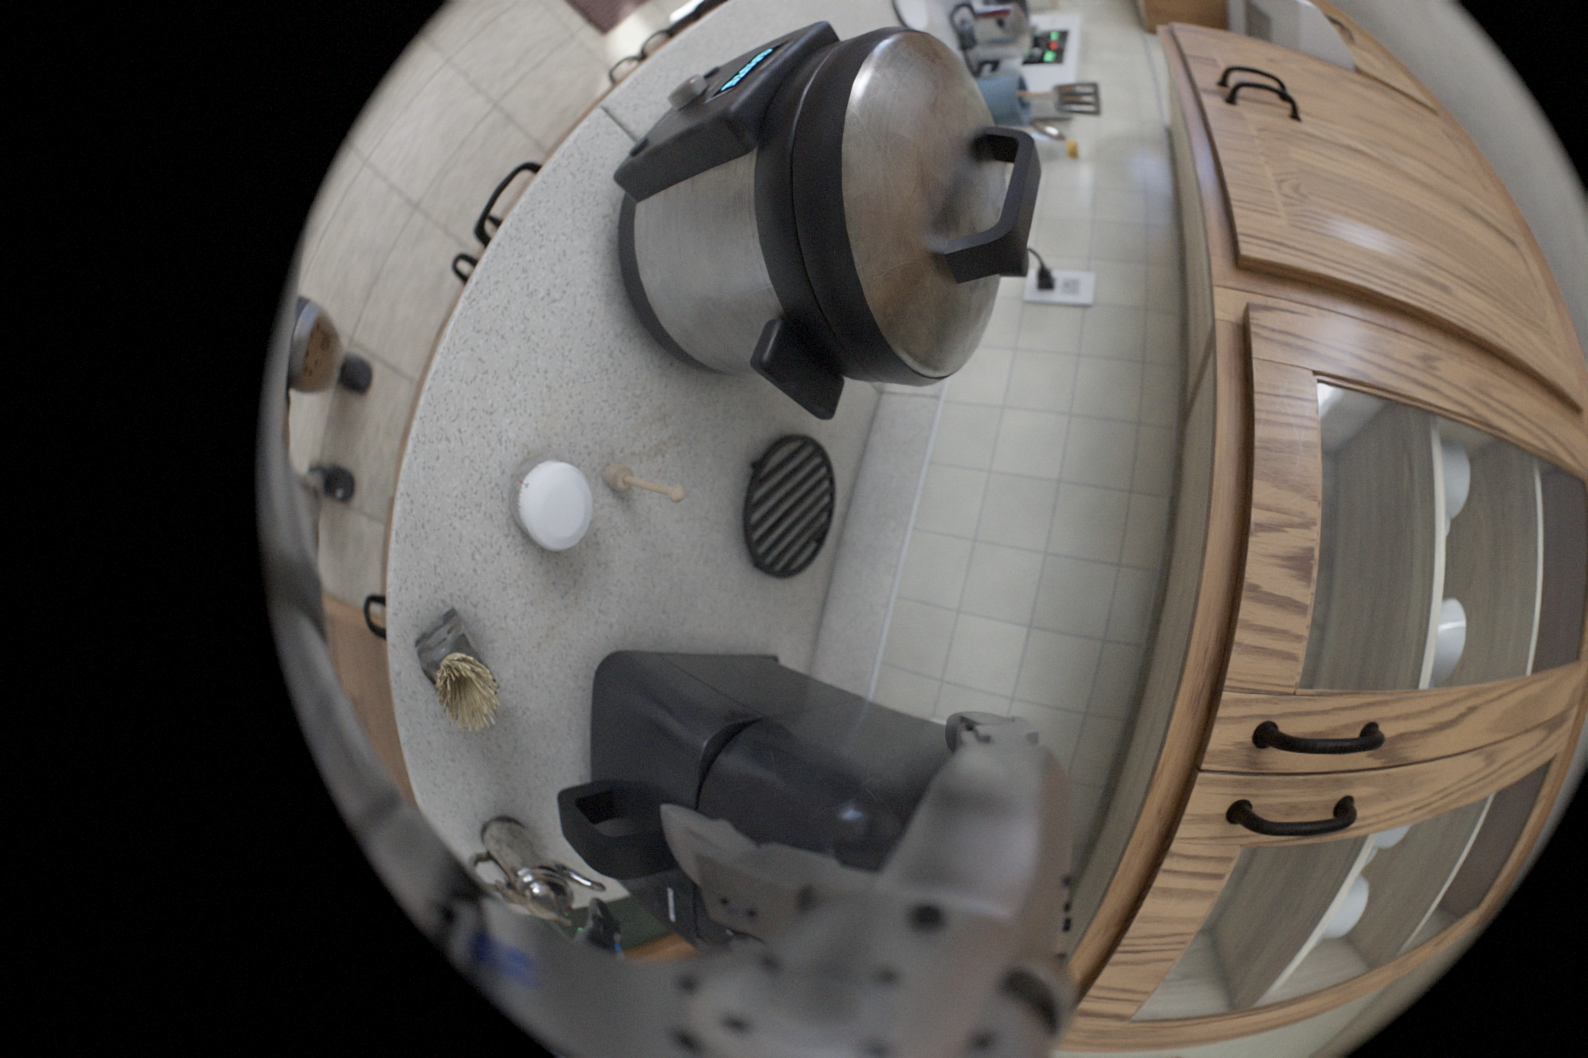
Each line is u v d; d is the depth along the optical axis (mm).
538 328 245
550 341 259
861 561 700
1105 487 640
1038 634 611
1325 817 196
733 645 514
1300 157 348
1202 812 236
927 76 225
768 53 207
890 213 235
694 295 284
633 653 337
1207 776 245
